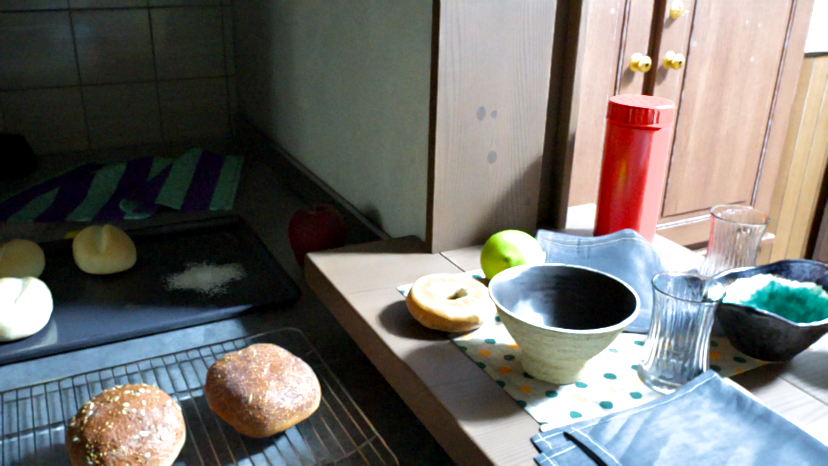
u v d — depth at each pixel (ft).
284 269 3.152
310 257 2.770
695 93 5.048
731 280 2.275
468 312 2.212
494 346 2.183
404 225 3.099
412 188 2.971
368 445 2.151
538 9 2.647
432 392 1.962
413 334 2.246
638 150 2.728
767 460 1.618
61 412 2.264
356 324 2.386
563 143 2.956
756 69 5.249
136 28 4.931
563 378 1.990
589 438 1.729
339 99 3.550
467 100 2.645
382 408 2.322
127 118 5.111
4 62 4.641
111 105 5.032
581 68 2.833
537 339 1.873
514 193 2.901
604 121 4.755
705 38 4.906
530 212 2.975
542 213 3.104
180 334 2.724
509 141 2.798
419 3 2.670
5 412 2.256
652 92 4.867
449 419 1.867
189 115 5.302
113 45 4.903
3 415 2.151
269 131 4.779
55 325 2.739
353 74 3.341
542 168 3.015
